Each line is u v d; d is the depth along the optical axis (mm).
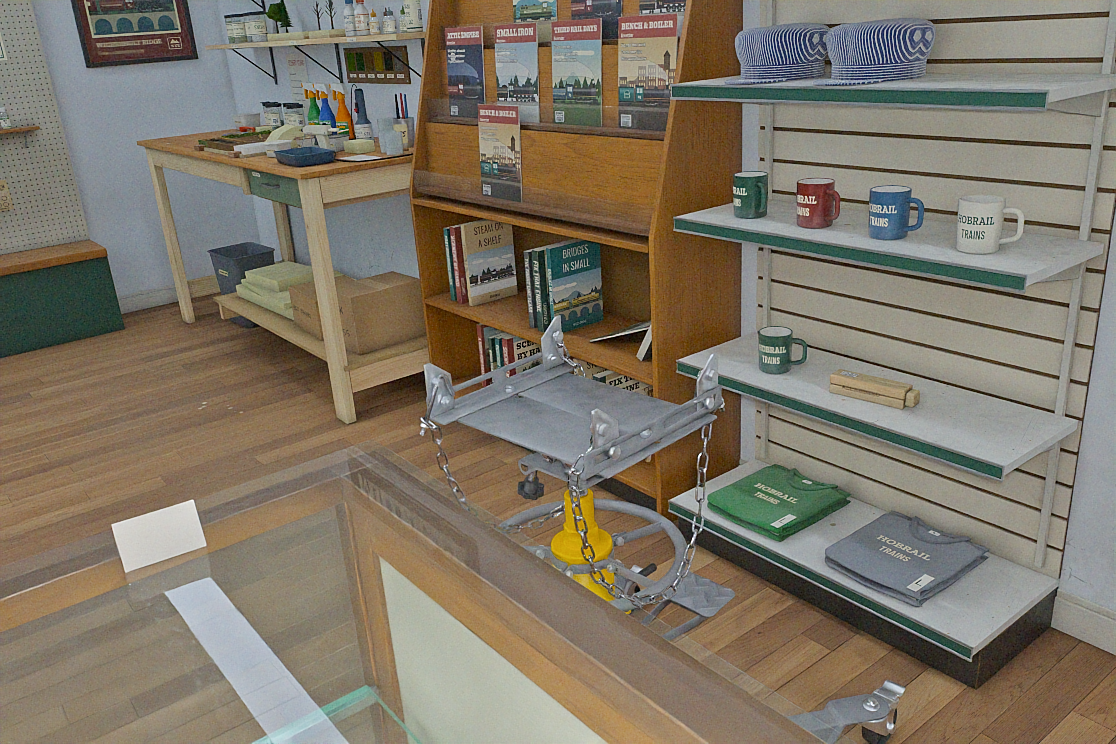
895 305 2143
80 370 4128
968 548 2082
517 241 3271
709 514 2360
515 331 2863
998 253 1713
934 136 1958
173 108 4876
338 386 3330
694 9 2162
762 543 2217
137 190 4865
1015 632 1928
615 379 2707
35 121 4479
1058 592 2016
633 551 2445
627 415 1411
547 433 1369
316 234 3116
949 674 1917
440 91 3114
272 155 3462
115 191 4801
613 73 2448
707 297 2434
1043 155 1787
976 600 1957
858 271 2189
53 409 3700
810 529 2262
